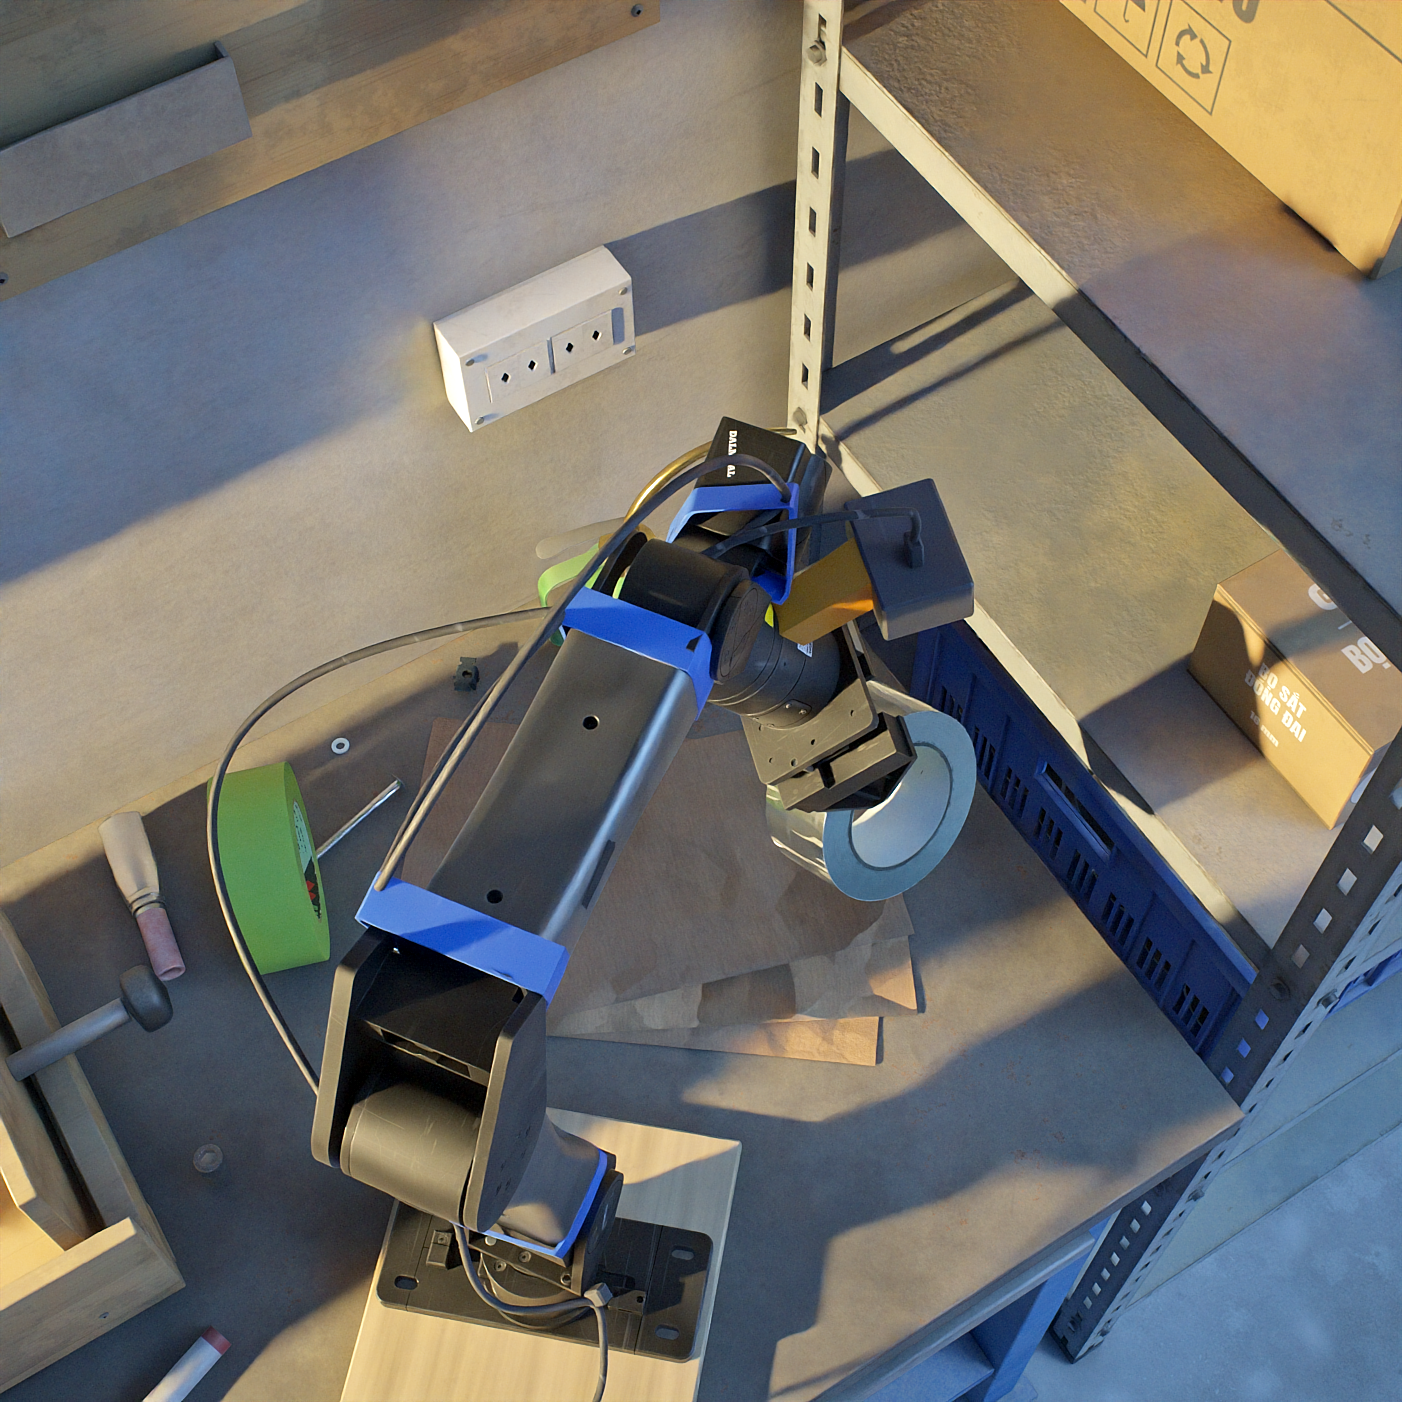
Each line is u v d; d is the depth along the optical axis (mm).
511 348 1210
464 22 1025
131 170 962
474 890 801
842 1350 1161
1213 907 1222
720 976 1281
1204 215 1045
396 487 1308
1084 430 1389
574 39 1075
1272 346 997
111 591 1231
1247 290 1017
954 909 1308
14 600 1190
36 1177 1038
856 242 1381
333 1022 785
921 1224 1199
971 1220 1200
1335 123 983
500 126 1114
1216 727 1262
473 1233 1103
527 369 1232
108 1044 1267
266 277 1103
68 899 1321
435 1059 790
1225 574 1324
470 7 1019
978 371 1419
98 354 1079
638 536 897
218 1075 1255
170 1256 1172
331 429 1229
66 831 1398
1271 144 1032
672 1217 1187
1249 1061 1276
